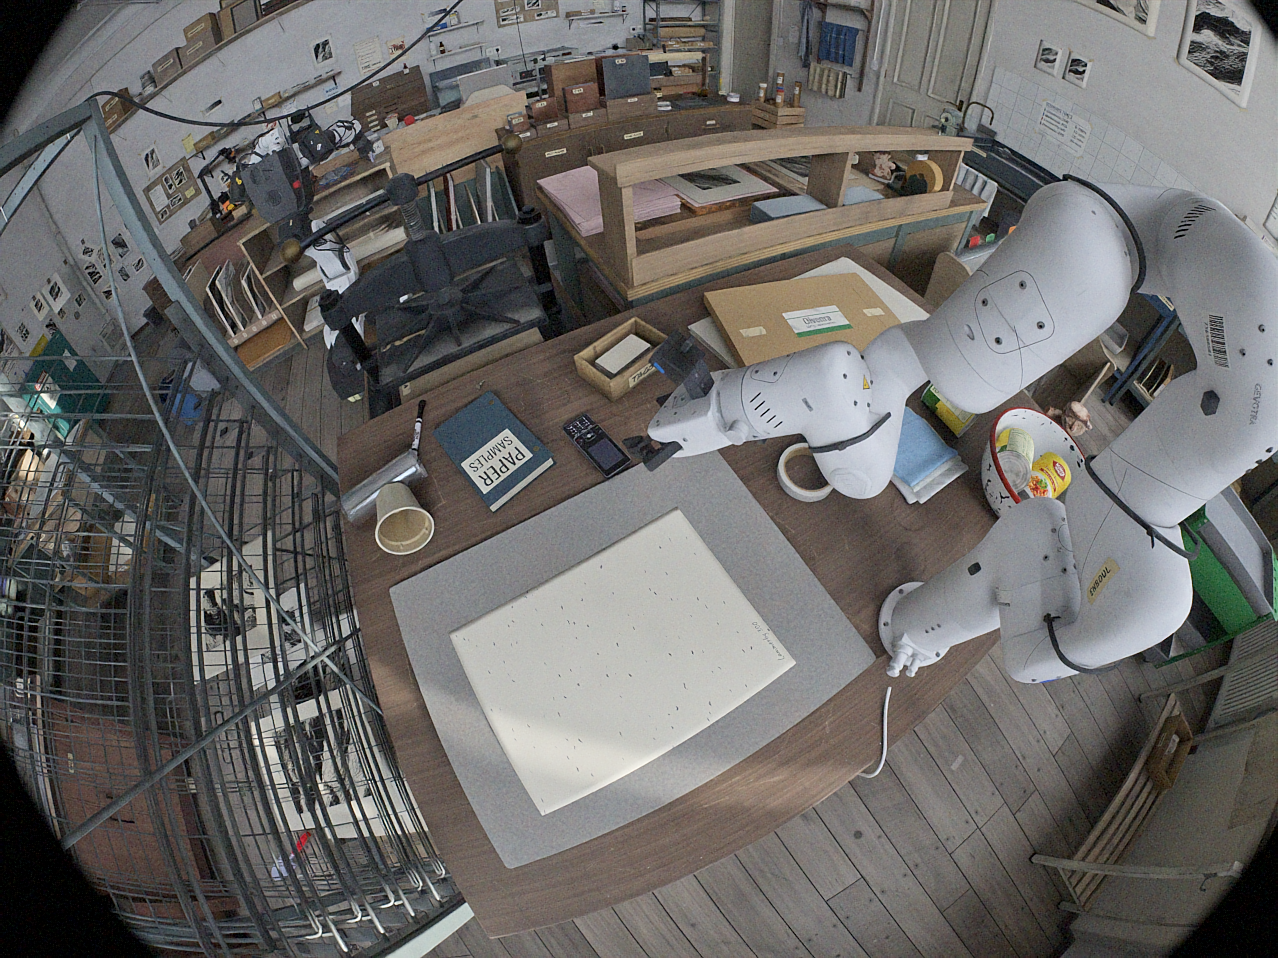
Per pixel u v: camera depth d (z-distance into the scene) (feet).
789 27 10.930
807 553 1.988
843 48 9.625
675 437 1.567
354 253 6.955
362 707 2.147
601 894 1.110
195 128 6.890
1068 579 0.834
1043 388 4.045
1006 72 6.156
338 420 6.315
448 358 3.134
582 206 3.792
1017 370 0.716
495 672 1.664
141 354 8.651
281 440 2.216
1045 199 0.584
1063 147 6.043
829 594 1.866
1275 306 0.165
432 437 2.421
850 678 1.617
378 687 1.590
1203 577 2.255
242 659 1.764
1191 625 2.470
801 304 2.867
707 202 3.892
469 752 1.446
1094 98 4.571
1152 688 3.070
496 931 0.946
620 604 1.855
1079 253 0.489
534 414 2.500
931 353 0.878
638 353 2.605
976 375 0.789
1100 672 0.618
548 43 12.409
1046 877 2.003
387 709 1.534
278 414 2.105
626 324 2.691
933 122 9.000
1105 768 2.664
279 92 8.112
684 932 2.489
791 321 2.759
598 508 2.131
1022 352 0.678
